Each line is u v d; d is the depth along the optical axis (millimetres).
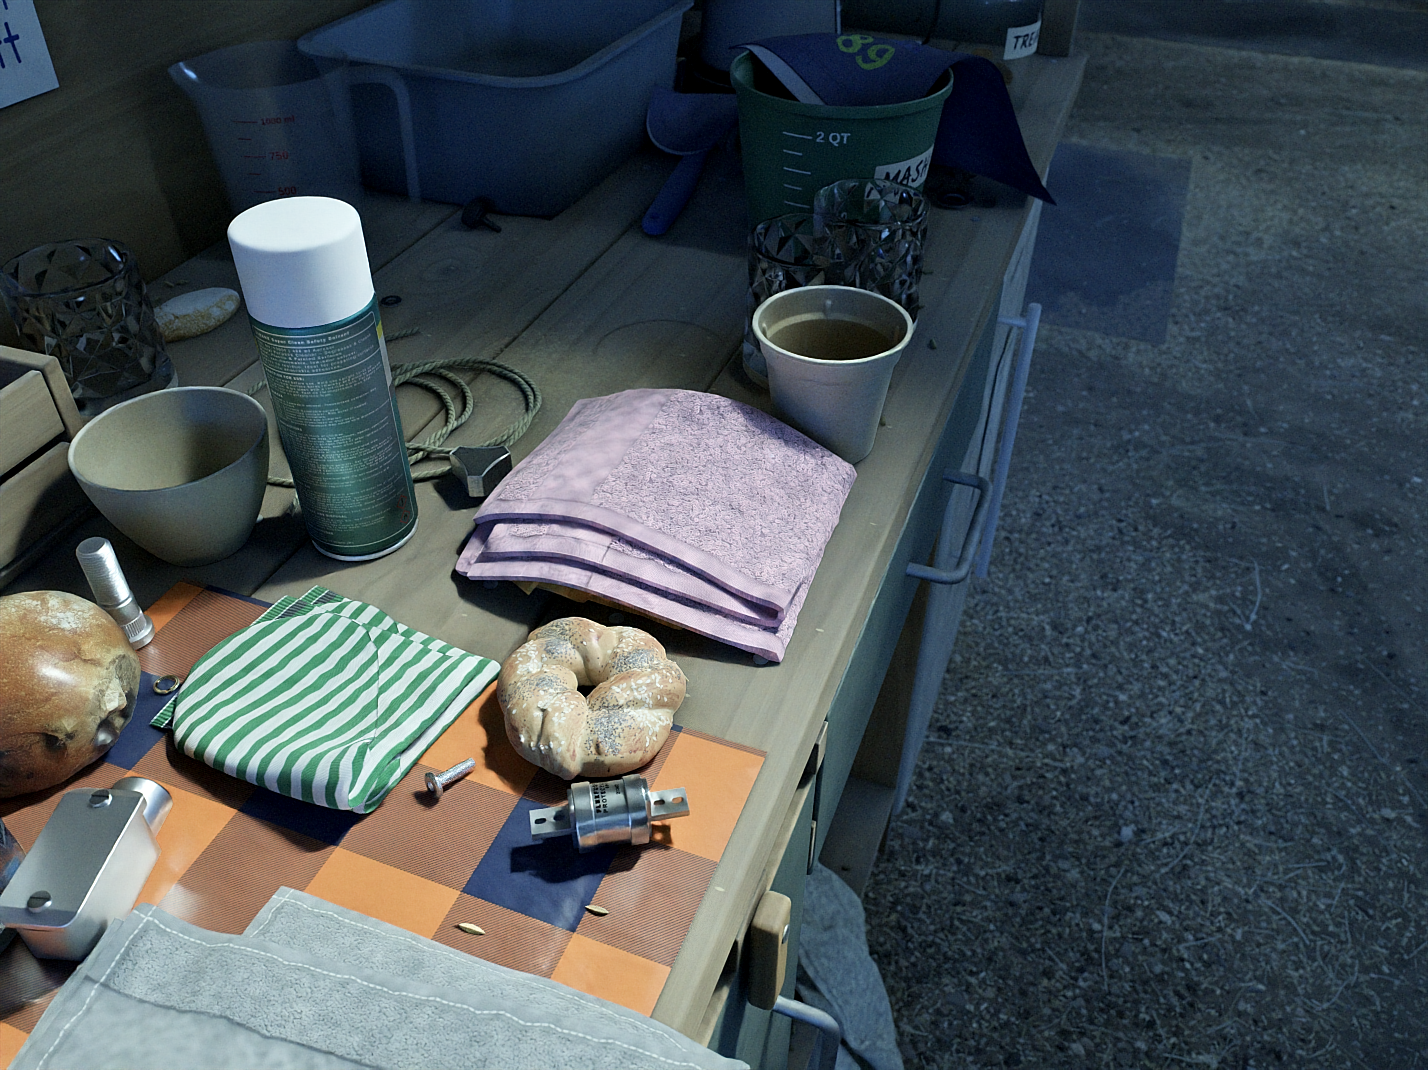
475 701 555
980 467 1414
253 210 548
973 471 1352
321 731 518
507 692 533
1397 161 3521
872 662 735
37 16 757
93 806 458
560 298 877
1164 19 4703
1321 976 1417
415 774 520
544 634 559
